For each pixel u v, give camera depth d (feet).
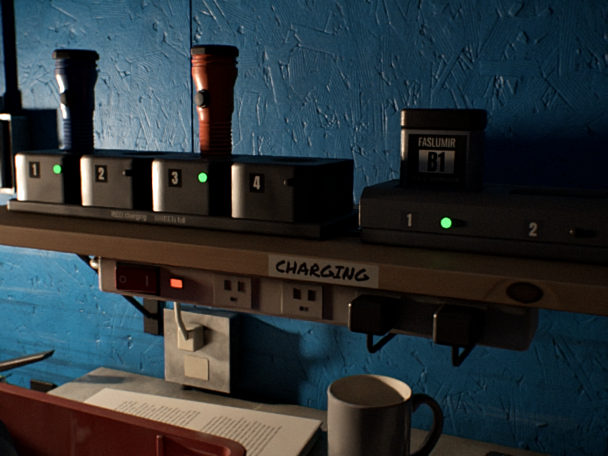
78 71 2.243
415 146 1.817
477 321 1.511
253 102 2.720
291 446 2.341
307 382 2.792
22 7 3.118
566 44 2.241
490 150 2.382
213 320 2.789
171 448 1.734
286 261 1.687
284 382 2.835
